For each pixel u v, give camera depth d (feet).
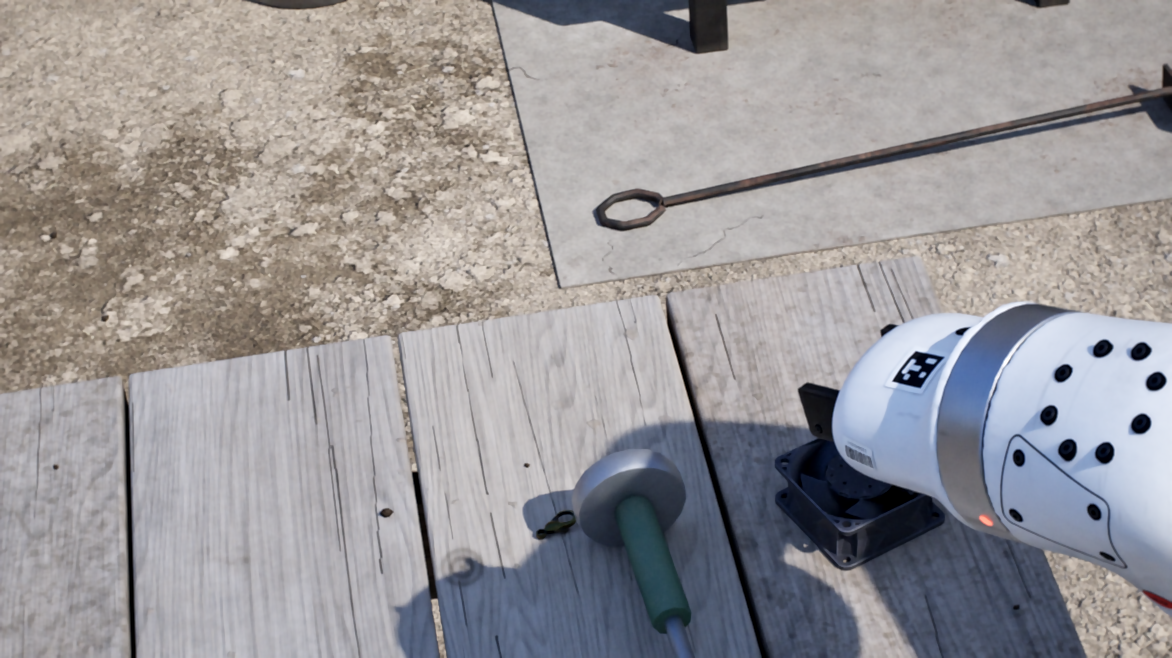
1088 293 8.302
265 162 9.213
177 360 8.378
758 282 4.204
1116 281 8.339
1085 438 2.412
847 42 9.514
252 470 3.938
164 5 10.114
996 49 9.412
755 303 4.162
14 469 3.979
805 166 8.806
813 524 3.702
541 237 8.745
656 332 4.124
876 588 3.645
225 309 8.567
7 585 3.778
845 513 3.658
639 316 4.158
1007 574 3.646
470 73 9.561
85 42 9.948
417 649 3.619
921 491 2.663
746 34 9.603
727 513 3.802
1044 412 2.457
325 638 3.649
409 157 9.168
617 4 9.830
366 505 3.858
